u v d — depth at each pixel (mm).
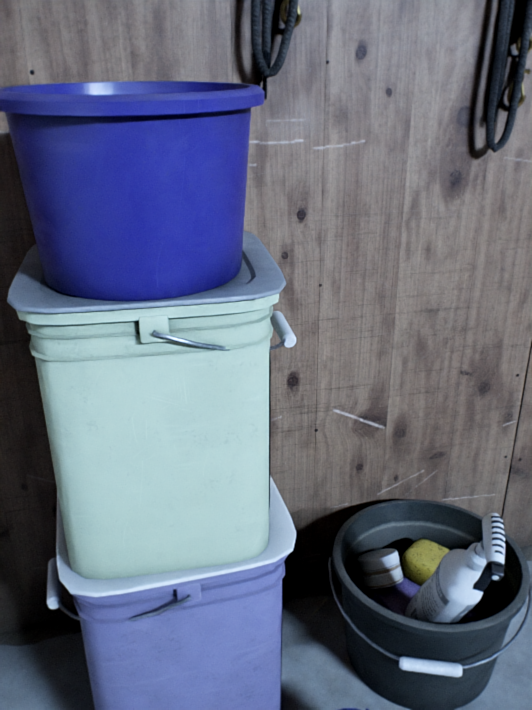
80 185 624
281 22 930
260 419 785
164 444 760
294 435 1210
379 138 1025
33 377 1060
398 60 985
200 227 668
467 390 1254
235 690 953
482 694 1138
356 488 1290
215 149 645
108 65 906
